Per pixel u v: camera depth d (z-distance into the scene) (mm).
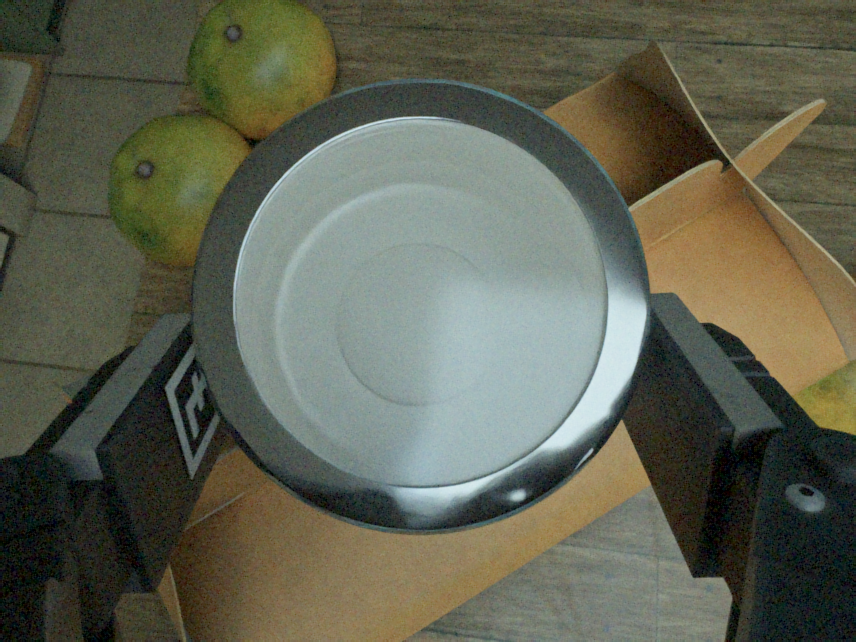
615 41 381
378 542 211
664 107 240
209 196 315
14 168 1437
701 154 230
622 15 385
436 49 388
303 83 335
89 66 1485
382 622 213
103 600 71
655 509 320
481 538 214
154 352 90
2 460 68
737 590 69
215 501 197
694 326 88
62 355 1328
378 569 211
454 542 213
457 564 214
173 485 86
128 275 1359
